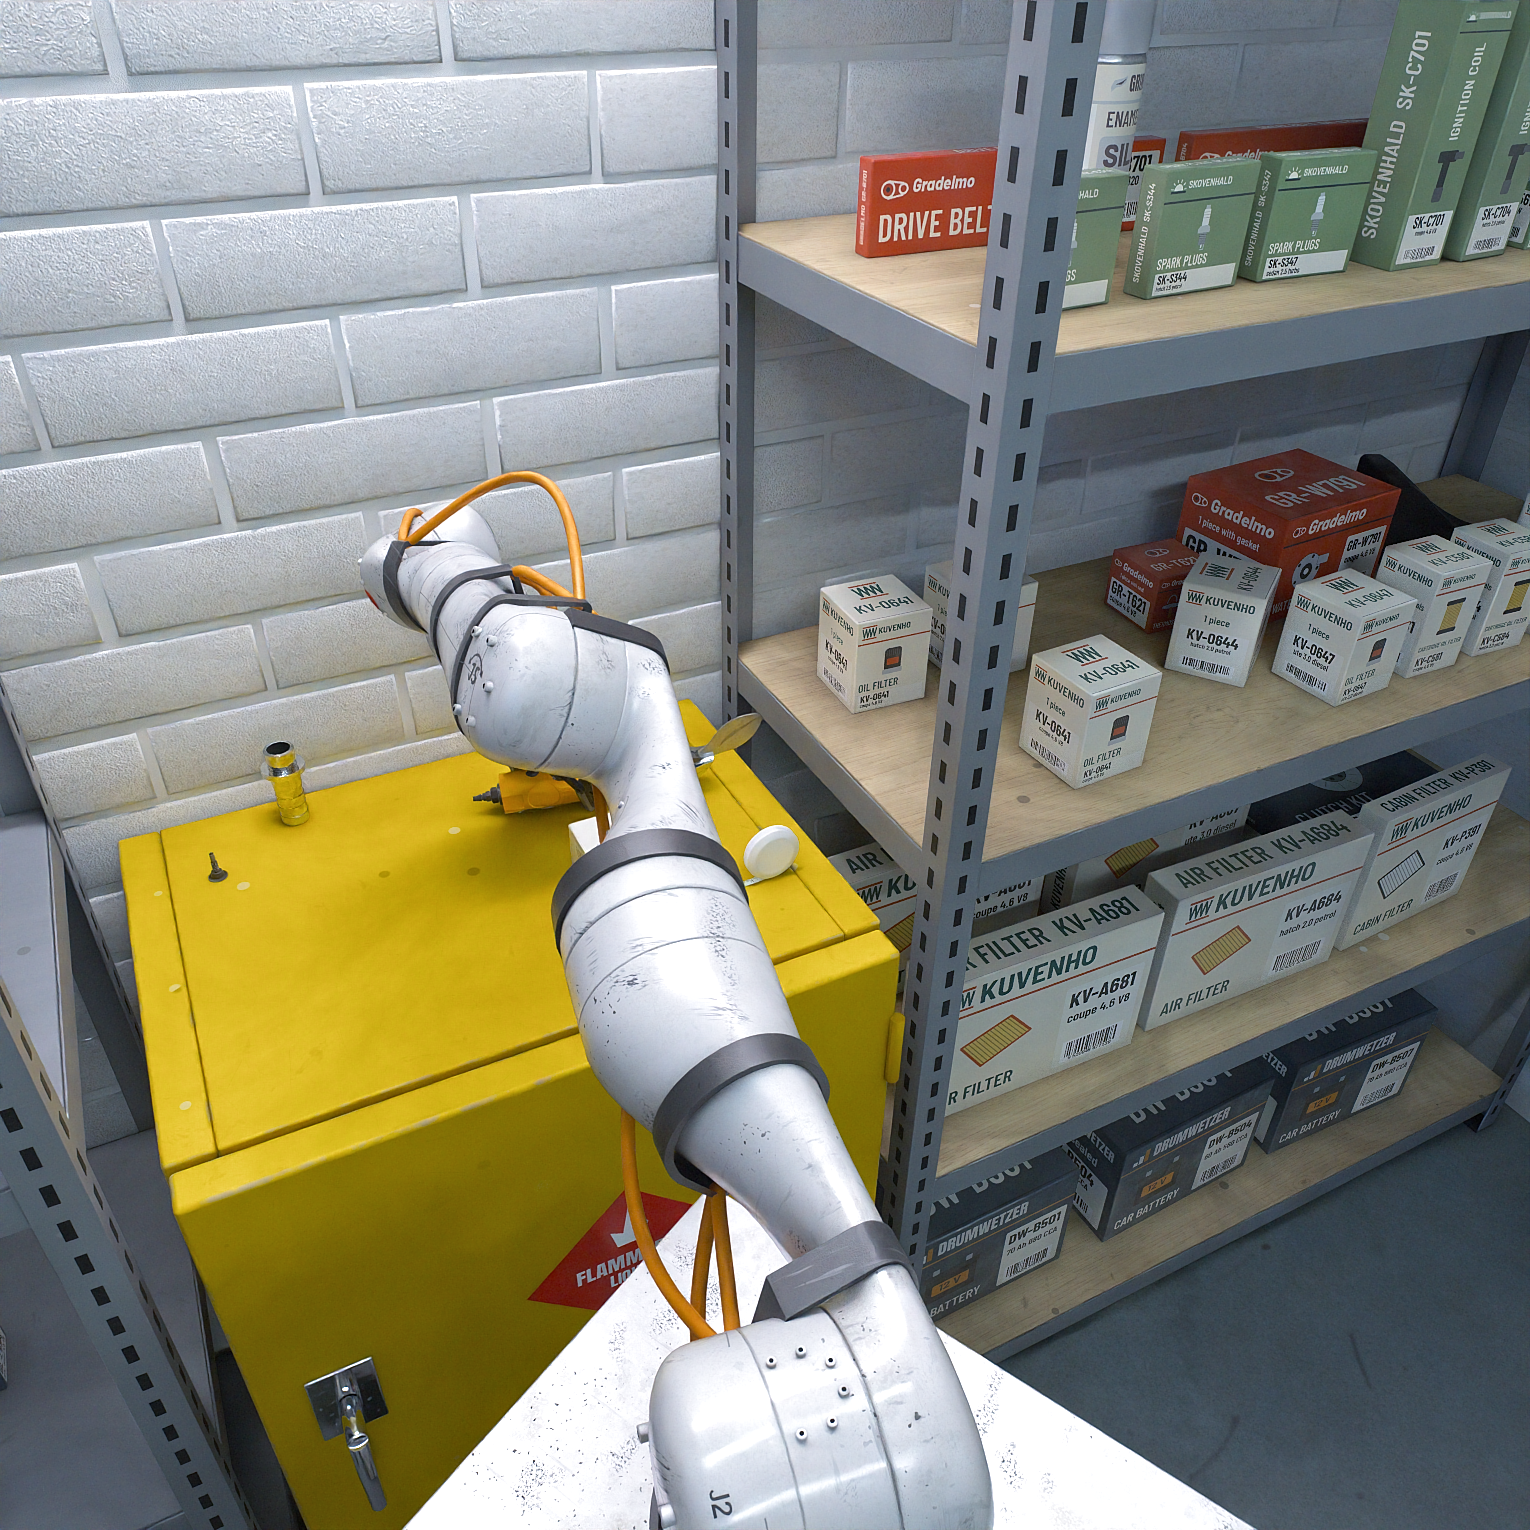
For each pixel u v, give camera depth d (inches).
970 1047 53.54
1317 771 49.68
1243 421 63.08
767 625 56.03
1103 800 45.98
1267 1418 66.16
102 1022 50.89
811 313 40.97
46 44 34.25
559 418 46.50
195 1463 40.63
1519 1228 75.79
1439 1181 78.51
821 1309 17.19
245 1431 61.12
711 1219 21.73
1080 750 45.53
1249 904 57.81
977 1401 28.89
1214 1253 74.17
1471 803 63.37
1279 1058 72.16
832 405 51.59
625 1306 30.73
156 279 38.33
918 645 50.02
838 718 50.33
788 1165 18.74
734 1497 14.92
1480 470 71.36
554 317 44.45
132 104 35.78
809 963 42.31
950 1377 16.27
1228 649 52.01
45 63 34.45
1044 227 30.67
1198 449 62.52
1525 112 39.55
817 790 62.97
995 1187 64.03
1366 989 62.55
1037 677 46.56
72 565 41.58
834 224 45.42
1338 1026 73.42
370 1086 37.57
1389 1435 65.50
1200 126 52.64
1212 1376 68.01
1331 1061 72.09
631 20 40.55
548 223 42.69
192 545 42.93
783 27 42.83
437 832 47.68
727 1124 19.42
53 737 44.35
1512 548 52.60
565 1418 28.47
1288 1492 63.11
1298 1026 61.16
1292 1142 75.84
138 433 40.35
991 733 39.54
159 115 36.20
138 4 34.67
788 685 52.38
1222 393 61.27
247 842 47.06
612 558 50.68
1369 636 49.94
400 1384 42.73
